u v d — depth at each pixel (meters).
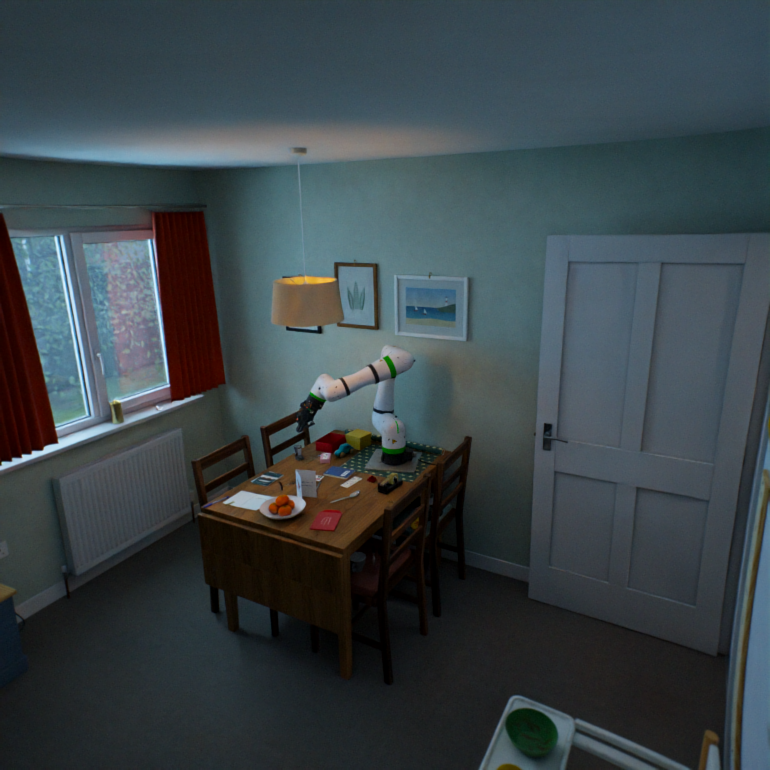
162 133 2.073
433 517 3.137
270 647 3.105
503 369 3.319
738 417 2.669
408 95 1.449
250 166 3.705
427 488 2.907
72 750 2.597
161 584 3.649
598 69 1.237
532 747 1.668
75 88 1.331
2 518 3.223
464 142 2.569
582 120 1.994
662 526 2.969
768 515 1.557
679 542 2.950
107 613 3.407
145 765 2.501
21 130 2.030
